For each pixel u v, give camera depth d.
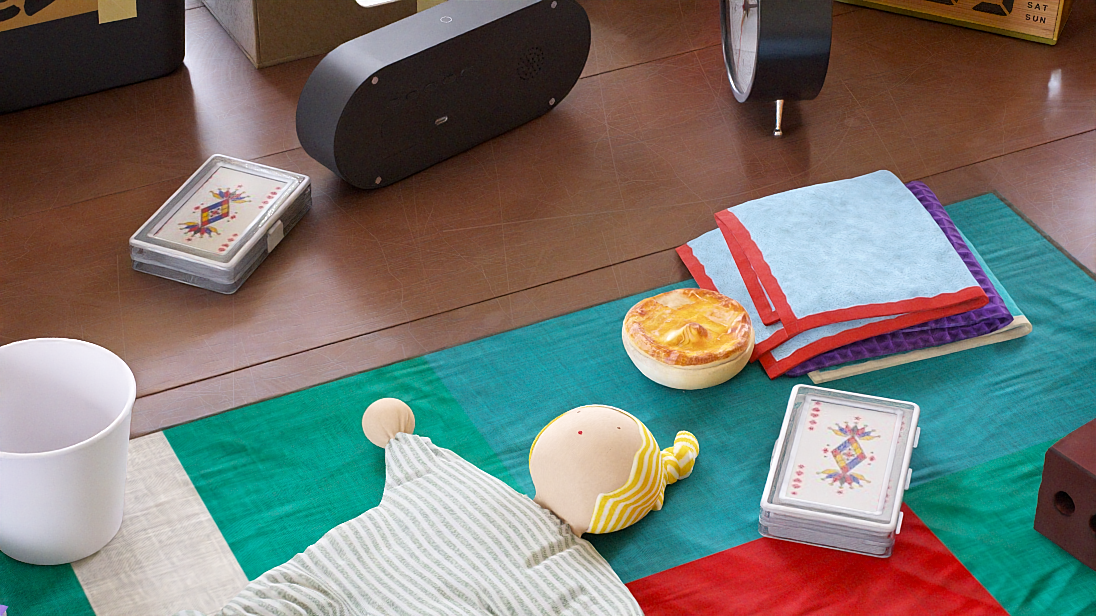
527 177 1.410
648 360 1.229
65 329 1.283
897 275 1.283
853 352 1.256
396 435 1.185
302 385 1.246
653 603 1.112
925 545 1.147
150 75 1.488
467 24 1.391
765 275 1.290
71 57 1.453
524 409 1.228
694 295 1.267
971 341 1.277
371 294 1.312
